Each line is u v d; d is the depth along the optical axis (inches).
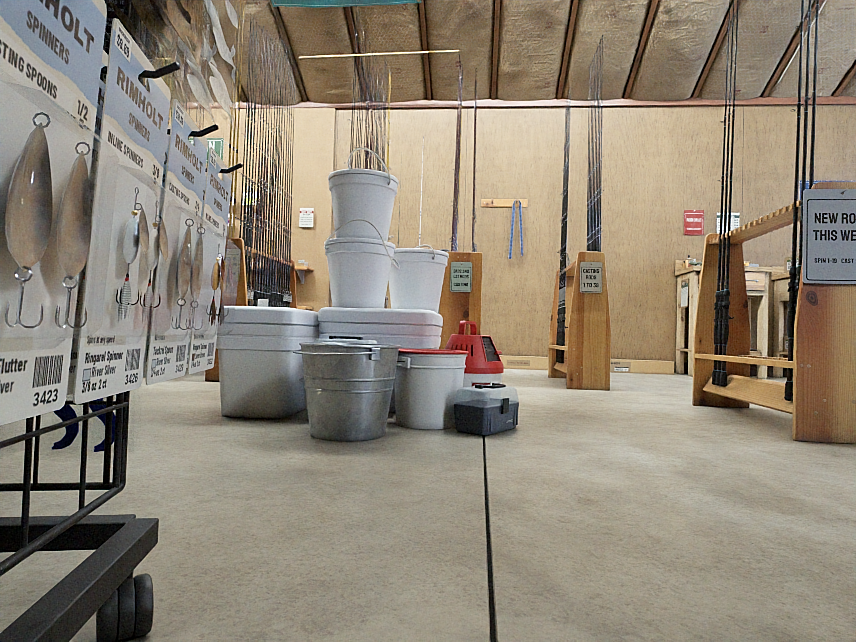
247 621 20.36
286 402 67.14
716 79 178.91
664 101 187.08
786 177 183.96
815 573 26.15
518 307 190.71
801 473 46.42
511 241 188.39
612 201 188.85
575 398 99.10
